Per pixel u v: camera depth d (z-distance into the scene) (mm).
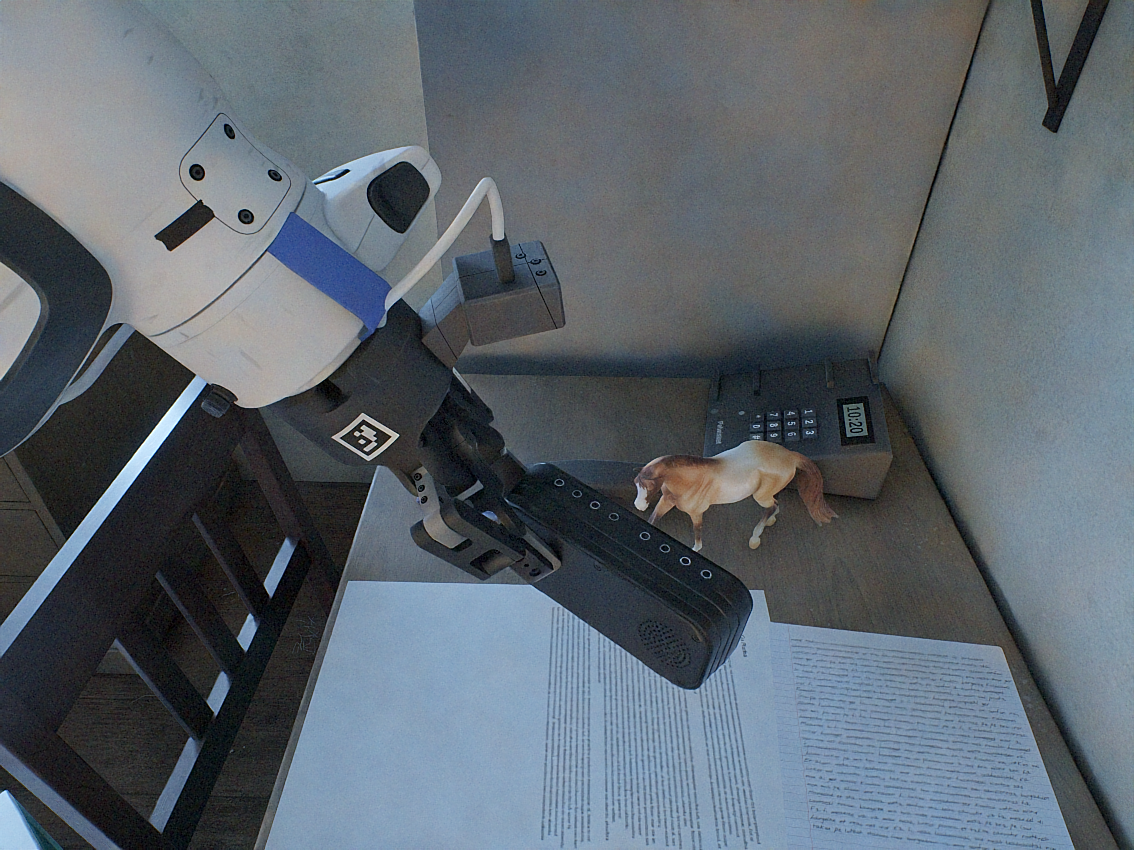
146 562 694
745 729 661
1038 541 726
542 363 1136
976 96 858
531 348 1119
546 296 323
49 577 599
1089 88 666
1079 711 663
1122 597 613
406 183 325
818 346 1105
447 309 330
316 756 640
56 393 261
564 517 412
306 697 682
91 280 245
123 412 1468
